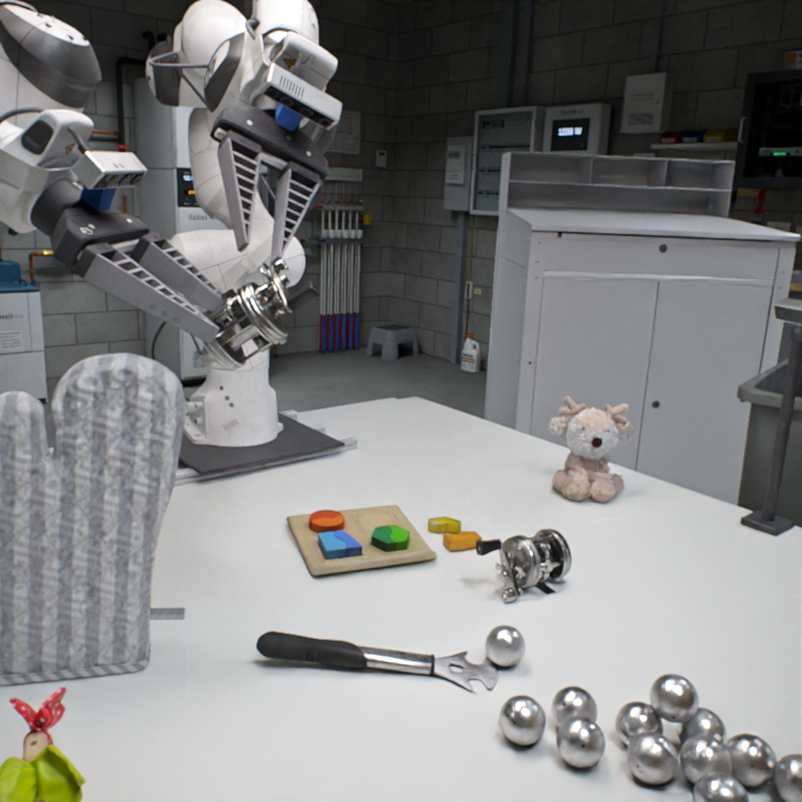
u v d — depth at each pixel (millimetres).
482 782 659
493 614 929
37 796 555
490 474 1406
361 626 890
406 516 1204
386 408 1817
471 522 1192
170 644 839
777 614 957
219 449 1398
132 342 5100
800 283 3300
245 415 1417
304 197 871
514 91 5046
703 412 2517
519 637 815
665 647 874
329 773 662
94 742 687
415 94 5802
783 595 1005
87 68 797
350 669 809
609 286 2406
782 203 3802
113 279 713
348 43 5614
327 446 1441
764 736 732
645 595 990
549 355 2457
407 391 4879
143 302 725
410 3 5719
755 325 2448
